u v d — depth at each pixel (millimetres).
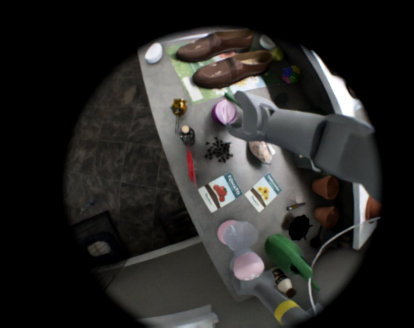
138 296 608
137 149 1143
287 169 431
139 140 1140
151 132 1156
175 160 365
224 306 459
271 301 202
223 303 478
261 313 373
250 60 347
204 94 360
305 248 479
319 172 462
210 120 374
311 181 456
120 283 765
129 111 1089
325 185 378
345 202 433
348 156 97
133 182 1159
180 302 533
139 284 735
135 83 1064
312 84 369
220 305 470
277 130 176
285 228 447
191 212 383
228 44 313
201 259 896
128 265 1054
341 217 470
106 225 1108
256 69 341
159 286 689
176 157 365
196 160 376
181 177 371
